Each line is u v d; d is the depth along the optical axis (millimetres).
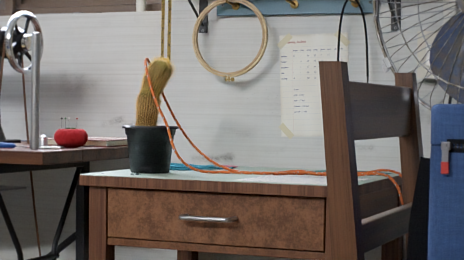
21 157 1859
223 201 1771
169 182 1792
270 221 1739
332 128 1264
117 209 1850
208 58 2242
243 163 2214
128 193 1841
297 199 1720
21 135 2429
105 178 1840
